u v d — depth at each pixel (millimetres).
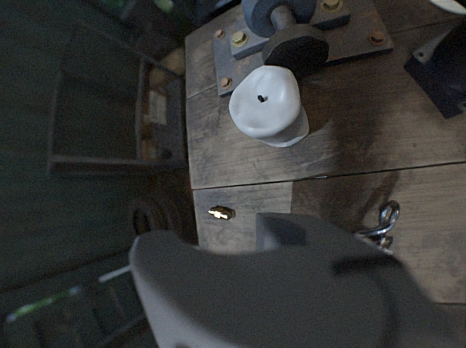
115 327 969
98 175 1224
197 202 269
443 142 101
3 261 548
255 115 143
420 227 115
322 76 165
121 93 1439
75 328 731
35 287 652
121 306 1095
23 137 723
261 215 118
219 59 226
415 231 118
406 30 108
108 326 936
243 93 148
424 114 110
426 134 111
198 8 1136
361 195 151
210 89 250
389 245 132
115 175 1370
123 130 1445
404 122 122
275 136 146
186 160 1446
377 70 131
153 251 59
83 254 997
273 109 135
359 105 147
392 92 126
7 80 594
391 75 124
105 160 763
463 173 92
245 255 53
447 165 101
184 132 1455
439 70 83
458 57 63
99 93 1155
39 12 680
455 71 70
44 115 822
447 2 77
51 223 833
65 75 942
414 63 100
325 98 166
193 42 271
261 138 149
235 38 183
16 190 664
